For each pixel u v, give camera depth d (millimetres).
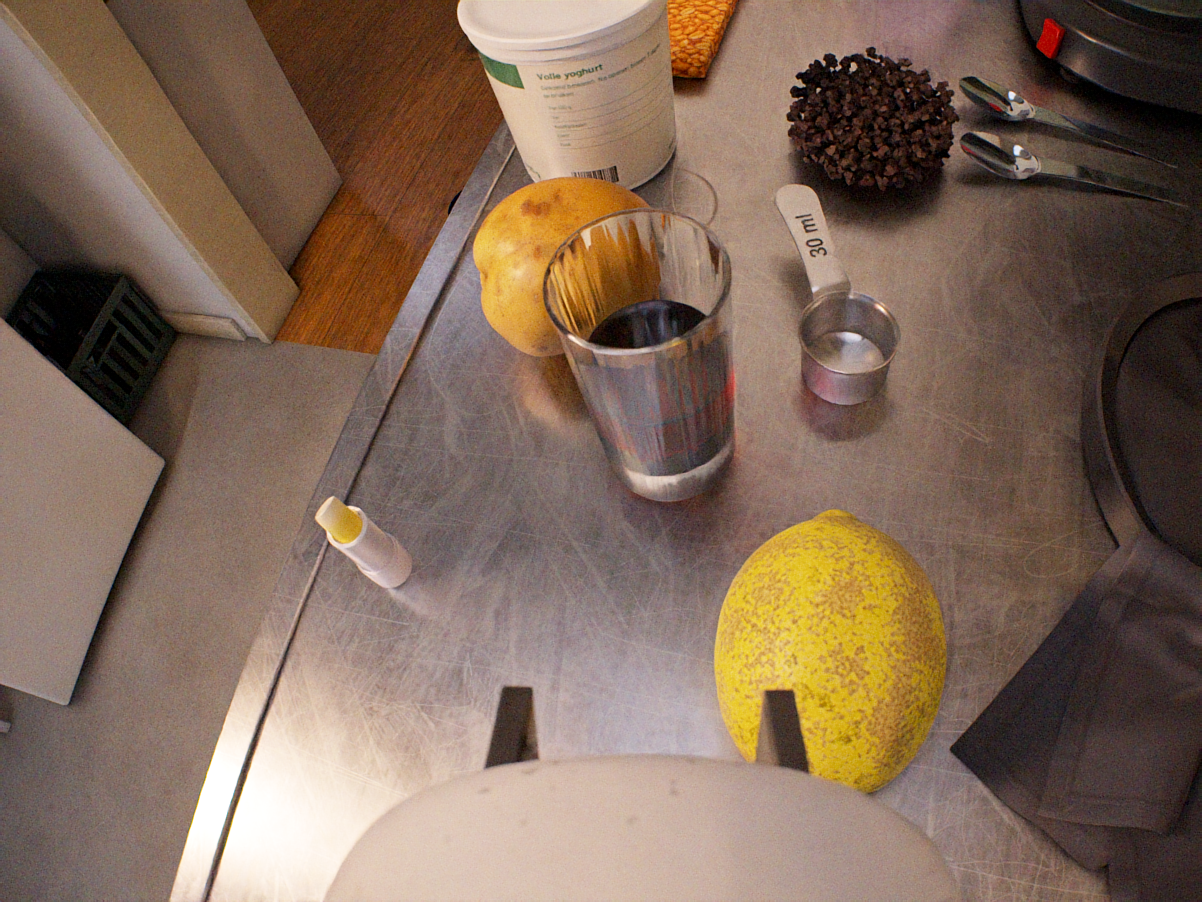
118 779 1229
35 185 1263
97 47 973
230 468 1490
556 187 319
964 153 388
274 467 1471
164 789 1211
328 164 1747
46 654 1203
